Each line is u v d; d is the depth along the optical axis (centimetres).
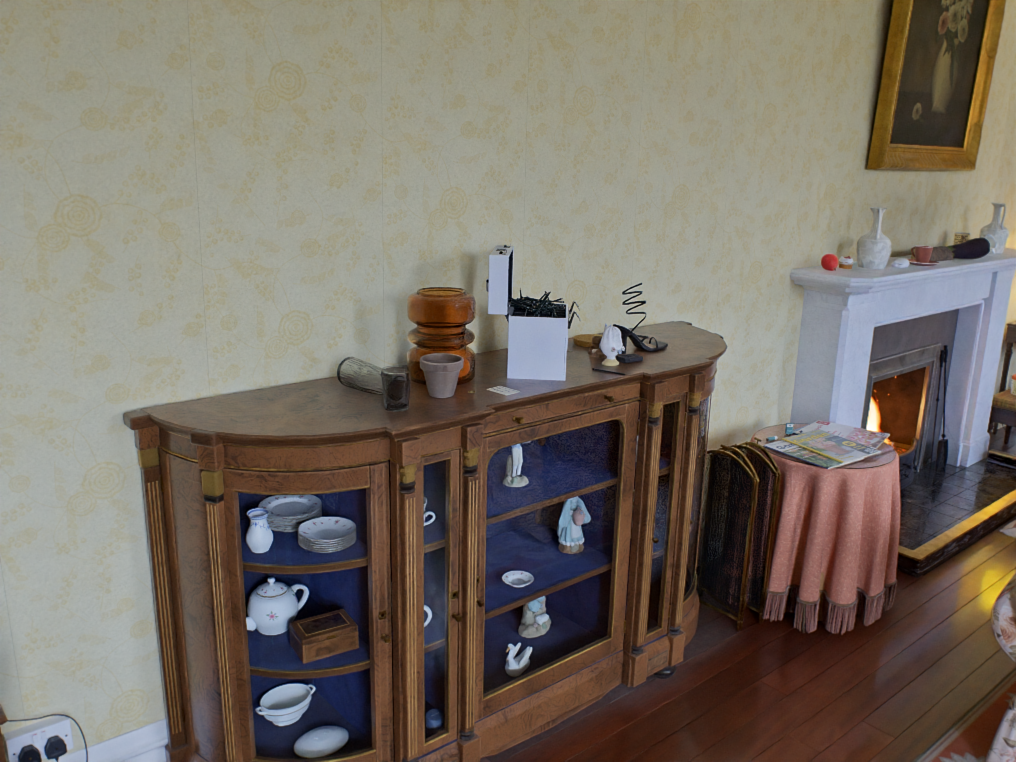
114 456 215.7
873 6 391.4
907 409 503.4
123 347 211.6
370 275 252.4
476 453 222.8
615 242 315.0
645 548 278.1
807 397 409.9
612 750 268.9
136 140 203.3
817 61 372.0
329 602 248.1
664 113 317.2
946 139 454.3
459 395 233.3
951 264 428.9
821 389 403.7
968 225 503.3
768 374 398.1
